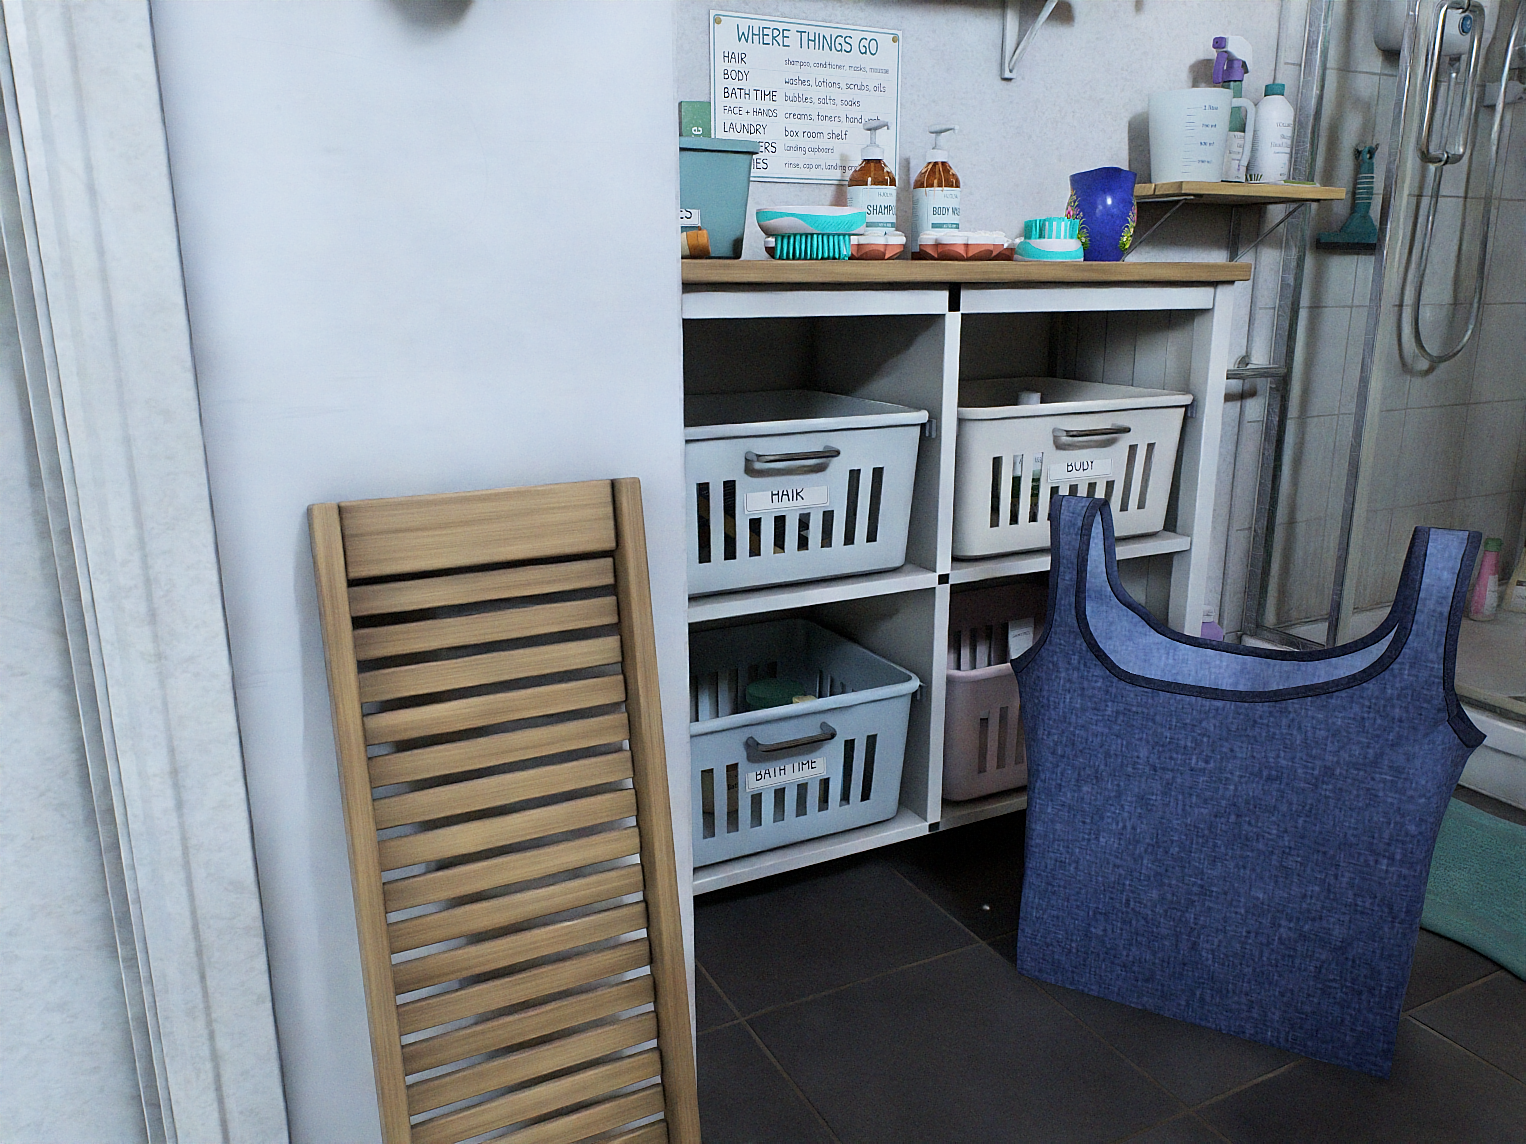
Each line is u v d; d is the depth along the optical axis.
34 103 0.543
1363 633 2.348
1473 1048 1.227
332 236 0.623
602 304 0.700
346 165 0.618
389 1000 0.647
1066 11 1.747
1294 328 2.072
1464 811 1.747
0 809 0.668
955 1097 1.155
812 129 1.596
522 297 0.677
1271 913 1.203
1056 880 1.314
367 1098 0.745
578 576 0.709
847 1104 1.146
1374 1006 1.170
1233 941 1.228
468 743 0.684
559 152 0.668
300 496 0.645
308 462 0.643
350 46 0.606
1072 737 1.282
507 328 0.677
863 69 1.611
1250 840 1.203
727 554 1.477
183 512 0.605
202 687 0.629
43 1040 0.707
